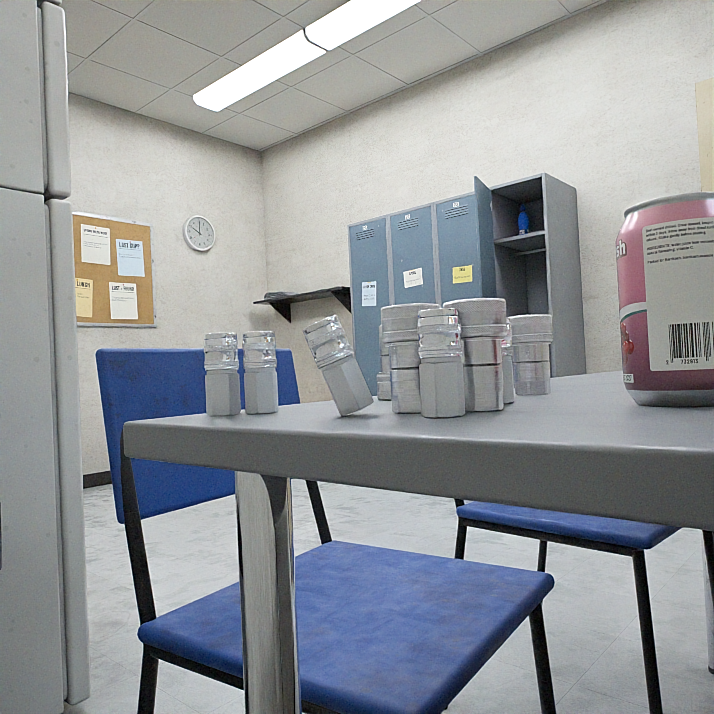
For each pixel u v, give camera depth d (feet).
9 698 4.090
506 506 4.181
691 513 0.594
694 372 1.026
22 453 4.226
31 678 4.199
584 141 12.061
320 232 17.081
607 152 11.766
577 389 1.838
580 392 1.669
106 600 6.859
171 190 16.300
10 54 4.296
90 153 14.659
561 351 11.212
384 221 13.576
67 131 4.578
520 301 12.637
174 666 5.213
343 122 16.417
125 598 6.893
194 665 2.317
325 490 12.548
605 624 5.626
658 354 1.058
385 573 2.939
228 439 1.099
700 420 0.839
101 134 14.893
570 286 11.692
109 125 15.061
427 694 1.841
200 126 16.668
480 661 2.093
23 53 4.363
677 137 10.938
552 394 1.637
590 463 0.660
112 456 2.604
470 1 11.511
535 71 12.723
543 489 0.697
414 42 12.874
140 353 2.812
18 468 4.202
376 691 1.870
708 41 10.583
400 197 15.164
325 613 2.490
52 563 4.340
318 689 1.929
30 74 4.392
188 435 1.186
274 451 1.014
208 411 1.432
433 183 14.493
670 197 1.057
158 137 16.081
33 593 4.235
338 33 11.987
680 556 7.411
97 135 14.814
